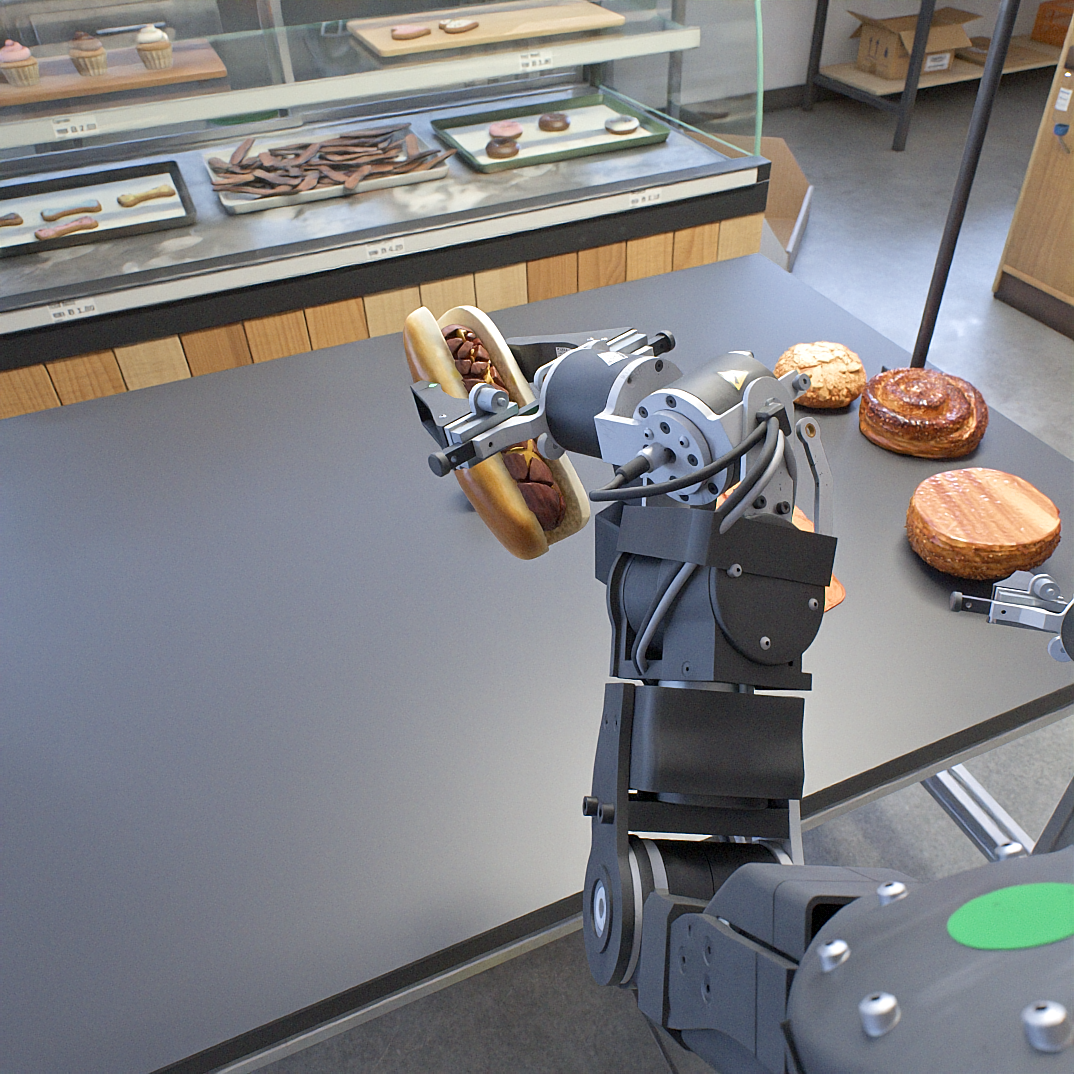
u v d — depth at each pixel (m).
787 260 2.978
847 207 3.593
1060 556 0.931
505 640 0.865
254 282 1.377
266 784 0.751
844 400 1.126
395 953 0.642
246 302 1.392
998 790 1.591
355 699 0.816
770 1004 0.257
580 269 1.595
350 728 0.792
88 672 0.850
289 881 0.686
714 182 1.595
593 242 1.571
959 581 0.908
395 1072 1.278
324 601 0.913
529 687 0.821
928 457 1.063
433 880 0.683
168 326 1.366
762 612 0.384
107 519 1.022
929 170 3.874
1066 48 2.514
